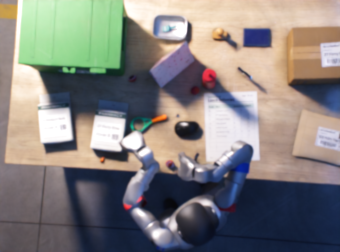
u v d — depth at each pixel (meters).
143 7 2.466
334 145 2.351
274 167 2.375
